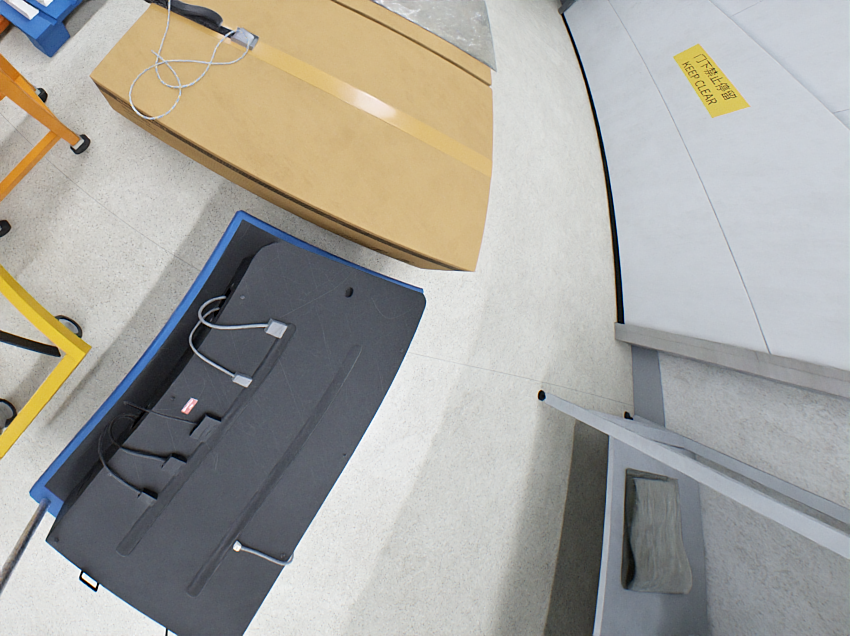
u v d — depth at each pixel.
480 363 0.346
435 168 0.485
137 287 0.656
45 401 0.331
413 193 0.463
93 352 0.528
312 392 0.295
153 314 0.611
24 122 0.938
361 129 0.552
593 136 0.695
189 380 0.331
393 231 0.427
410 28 0.703
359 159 0.516
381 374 0.291
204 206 0.793
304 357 0.346
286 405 0.284
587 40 0.925
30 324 0.555
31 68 1.066
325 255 0.546
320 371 0.322
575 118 0.784
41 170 0.844
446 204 0.437
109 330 0.575
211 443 0.239
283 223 0.754
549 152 0.725
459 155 0.492
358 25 0.708
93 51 1.106
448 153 0.499
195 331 0.460
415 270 0.613
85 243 0.722
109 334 0.567
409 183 0.476
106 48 1.113
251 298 0.429
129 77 0.634
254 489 0.165
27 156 0.675
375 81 0.614
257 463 0.204
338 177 0.500
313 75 0.628
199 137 0.557
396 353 0.313
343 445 0.204
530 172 0.701
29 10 1.035
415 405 0.331
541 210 0.595
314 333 0.374
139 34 0.699
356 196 0.476
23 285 0.626
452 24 0.713
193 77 0.633
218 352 0.367
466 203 0.428
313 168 0.514
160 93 0.612
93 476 0.181
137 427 0.260
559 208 0.568
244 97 0.604
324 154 0.528
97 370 0.494
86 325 0.578
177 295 0.645
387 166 0.502
